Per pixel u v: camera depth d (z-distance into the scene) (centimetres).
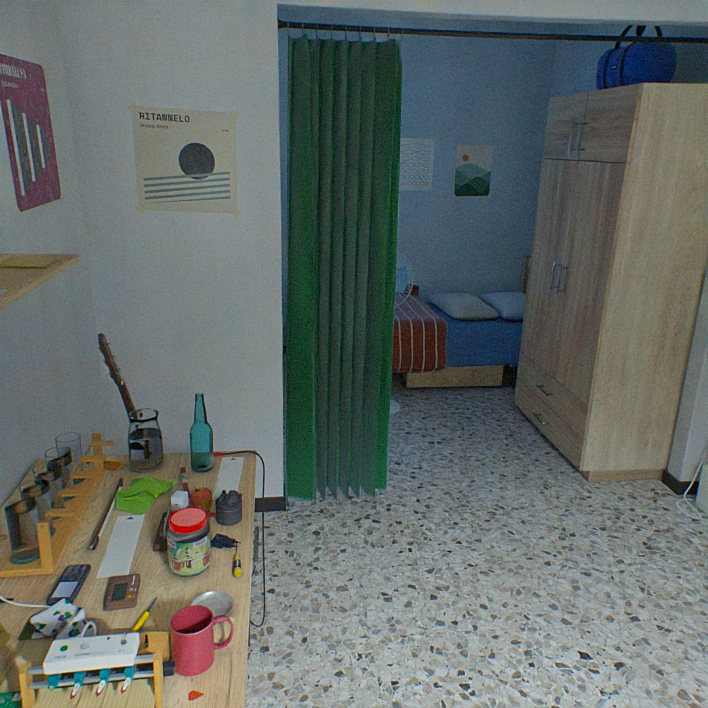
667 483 357.5
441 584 272.6
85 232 271.9
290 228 290.6
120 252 276.0
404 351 463.2
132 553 163.9
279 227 281.0
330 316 309.2
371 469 326.8
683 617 259.8
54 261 177.7
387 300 302.3
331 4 257.5
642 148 305.5
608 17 272.3
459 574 279.2
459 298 514.1
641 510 333.5
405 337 462.4
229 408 303.8
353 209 285.4
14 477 195.5
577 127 354.1
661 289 328.9
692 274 328.5
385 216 286.9
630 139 303.7
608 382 341.6
